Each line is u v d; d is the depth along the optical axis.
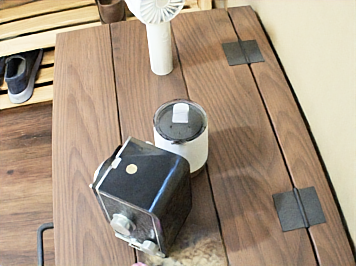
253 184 0.625
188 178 0.511
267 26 0.831
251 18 0.845
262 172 0.636
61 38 0.837
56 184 0.640
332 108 0.594
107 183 0.473
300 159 0.646
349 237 0.586
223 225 0.590
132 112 0.715
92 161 0.662
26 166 1.218
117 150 0.518
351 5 0.475
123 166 0.485
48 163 1.221
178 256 0.566
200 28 0.831
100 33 0.838
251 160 0.650
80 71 0.778
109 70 0.775
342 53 0.530
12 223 1.110
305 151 0.654
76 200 0.623
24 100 1.267
